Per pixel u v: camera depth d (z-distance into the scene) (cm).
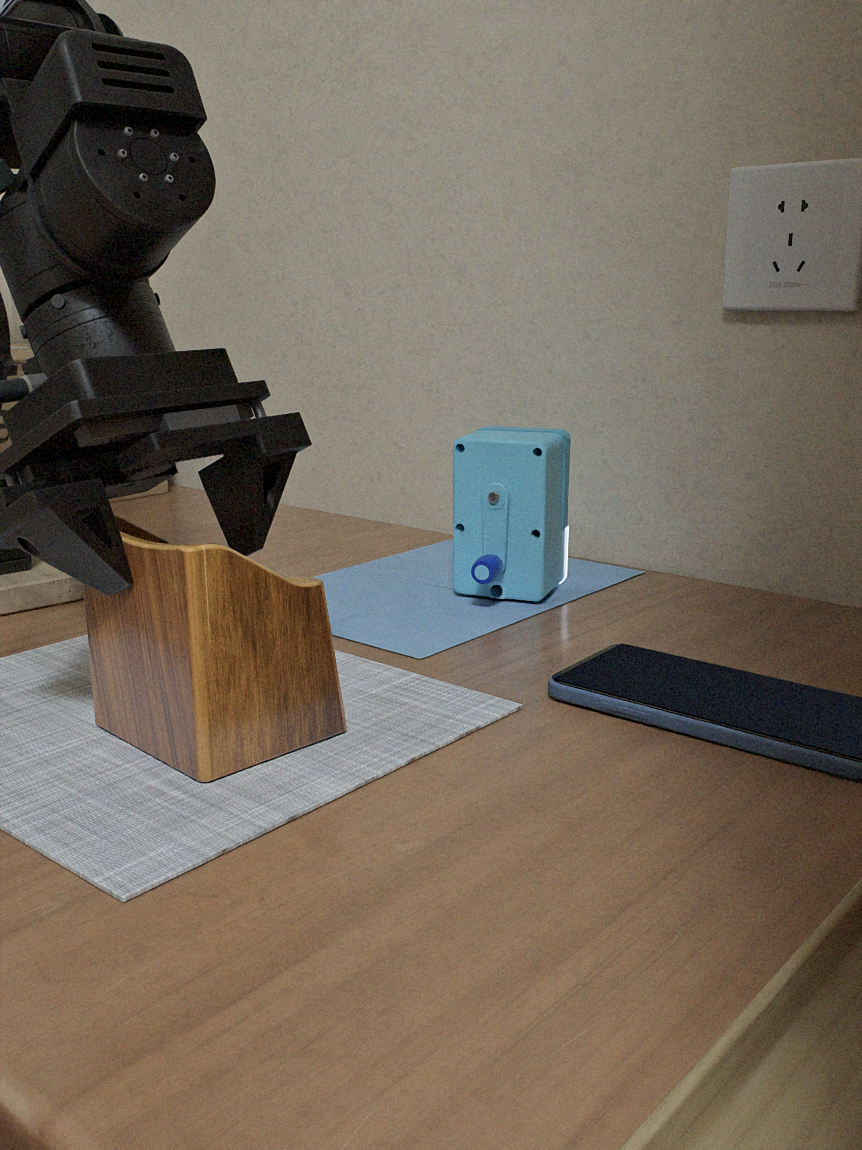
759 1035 26.8
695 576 75.7
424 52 82.0
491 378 83.8
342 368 93.9
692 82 69.1
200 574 41.3
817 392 67.7
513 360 82.1
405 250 86.9
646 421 75.8
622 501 78.3
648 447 76.1
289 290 96.3
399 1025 29.5
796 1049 27.9
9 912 34.9
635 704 49.5
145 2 101.3
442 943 33.2
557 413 80.5
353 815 41.2
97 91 39.9
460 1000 30.5
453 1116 26.3
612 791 43.1
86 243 42.3
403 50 83.2
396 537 86.8
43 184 42.2
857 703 49.4
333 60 87.9
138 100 40.9
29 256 45.1
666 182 71.5
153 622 43.6
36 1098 27.0
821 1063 27.4
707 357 72.0
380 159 86.7
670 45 69.6
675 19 69.0
